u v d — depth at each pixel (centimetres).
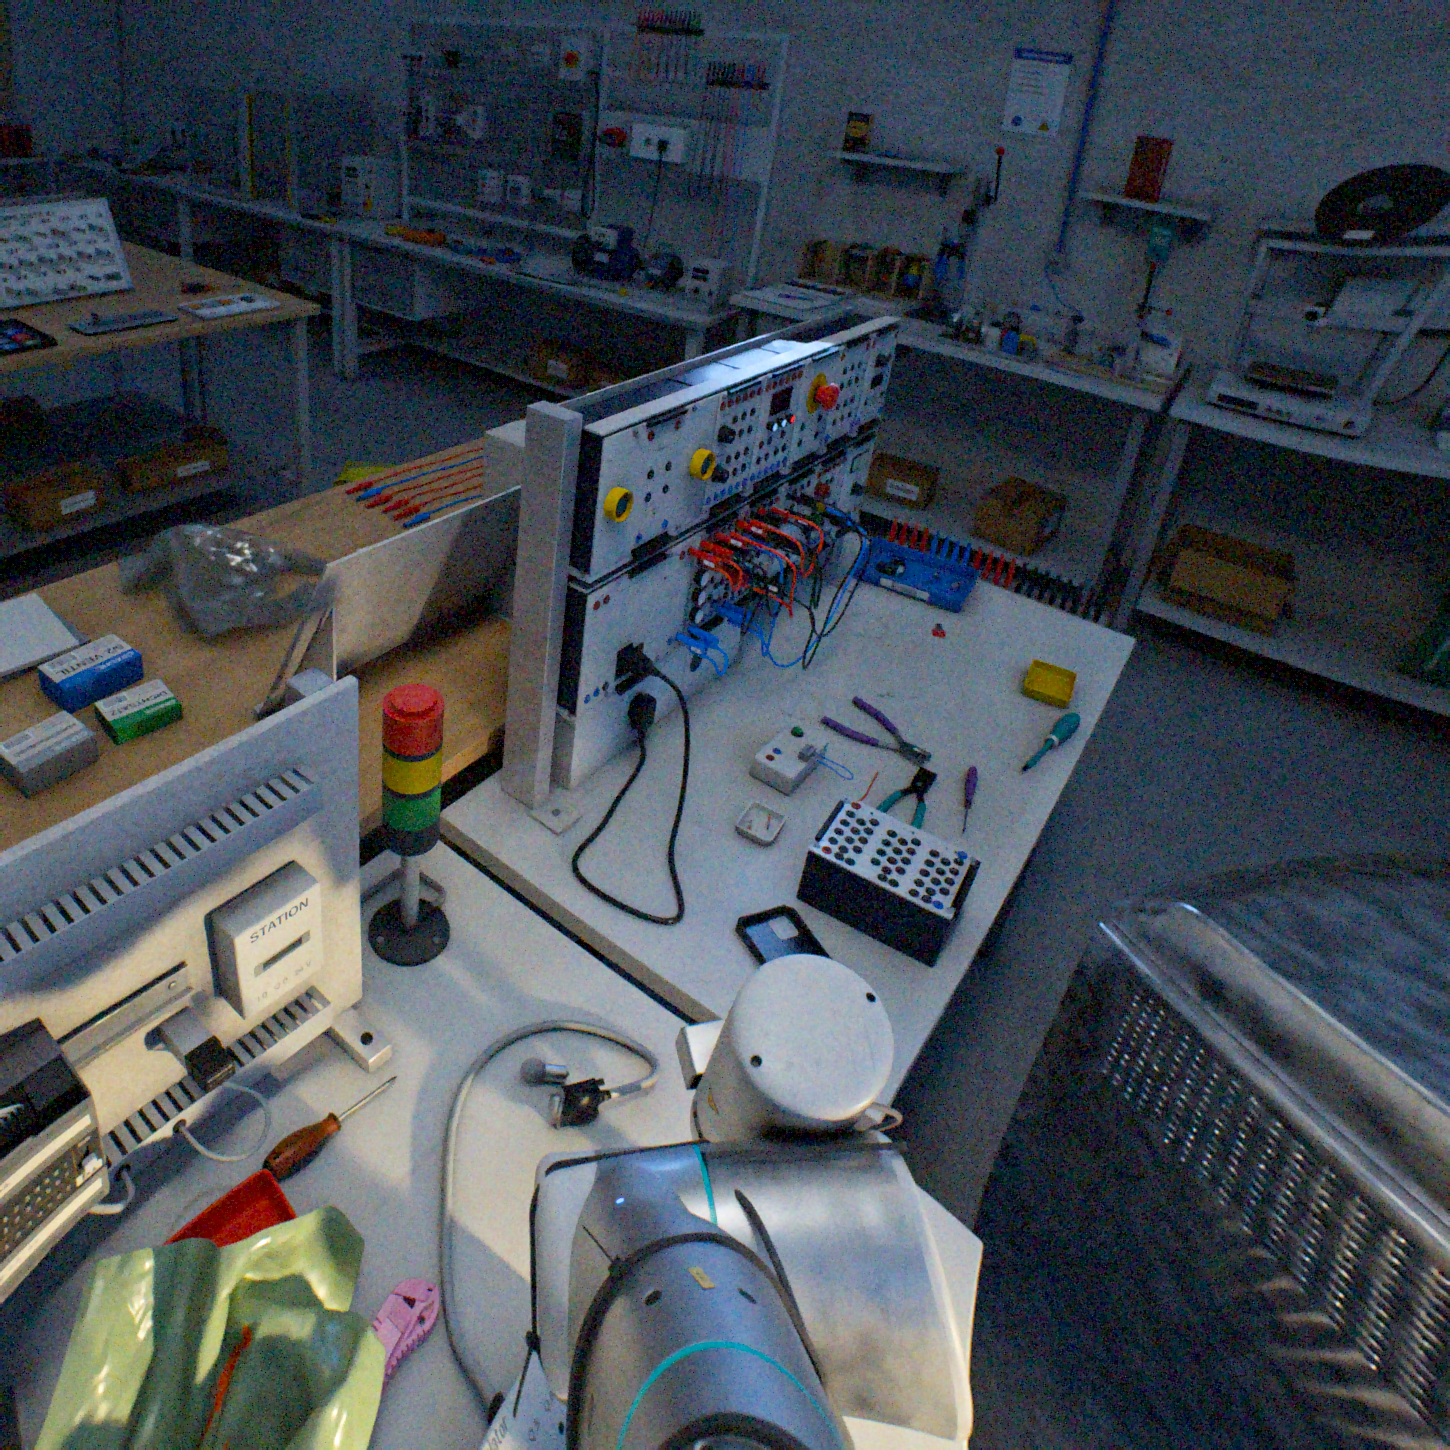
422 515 183.3
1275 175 299.0
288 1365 65.1
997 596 183.6
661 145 397.2
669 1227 42.5
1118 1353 106.6
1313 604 321.5
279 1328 65.5
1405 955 90.2
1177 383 304.5
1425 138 281.2
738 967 103.5
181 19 681.5
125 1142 72.6
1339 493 309.2
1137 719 283.7
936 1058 178.2
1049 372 297.4
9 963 58.2
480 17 502.0
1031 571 370.6
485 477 162.4
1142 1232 100.1
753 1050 53.7
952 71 358.1
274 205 545.2
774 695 150.0
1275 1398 94.5
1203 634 332.4
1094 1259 106.0
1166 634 331.3
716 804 127.0
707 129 391.4
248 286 346.3
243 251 701.5
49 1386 69.3
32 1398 69.1
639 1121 86.5
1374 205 257.2
